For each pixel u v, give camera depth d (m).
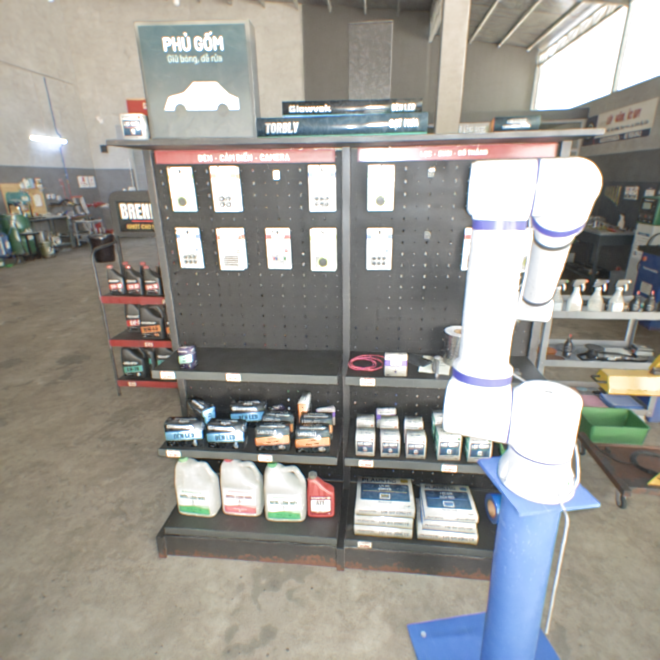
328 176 1.740
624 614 1.806
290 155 1.805
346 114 1.545
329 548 1.969
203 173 1.869
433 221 1.838
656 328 4.990
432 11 10.456
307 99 11.852
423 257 1.893
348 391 2.129
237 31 1.549
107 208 13.382
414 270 1.916
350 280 1.961
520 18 9.284
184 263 1.978
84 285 7.459
